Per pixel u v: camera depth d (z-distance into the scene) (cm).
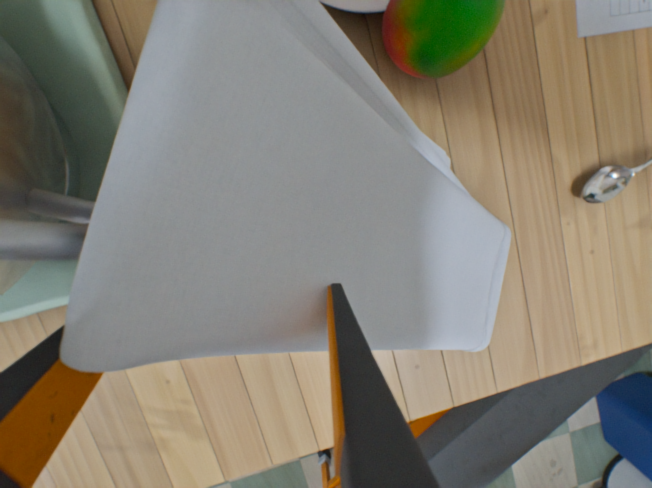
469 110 24.1
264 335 9.2
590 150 25.6
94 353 6.9
